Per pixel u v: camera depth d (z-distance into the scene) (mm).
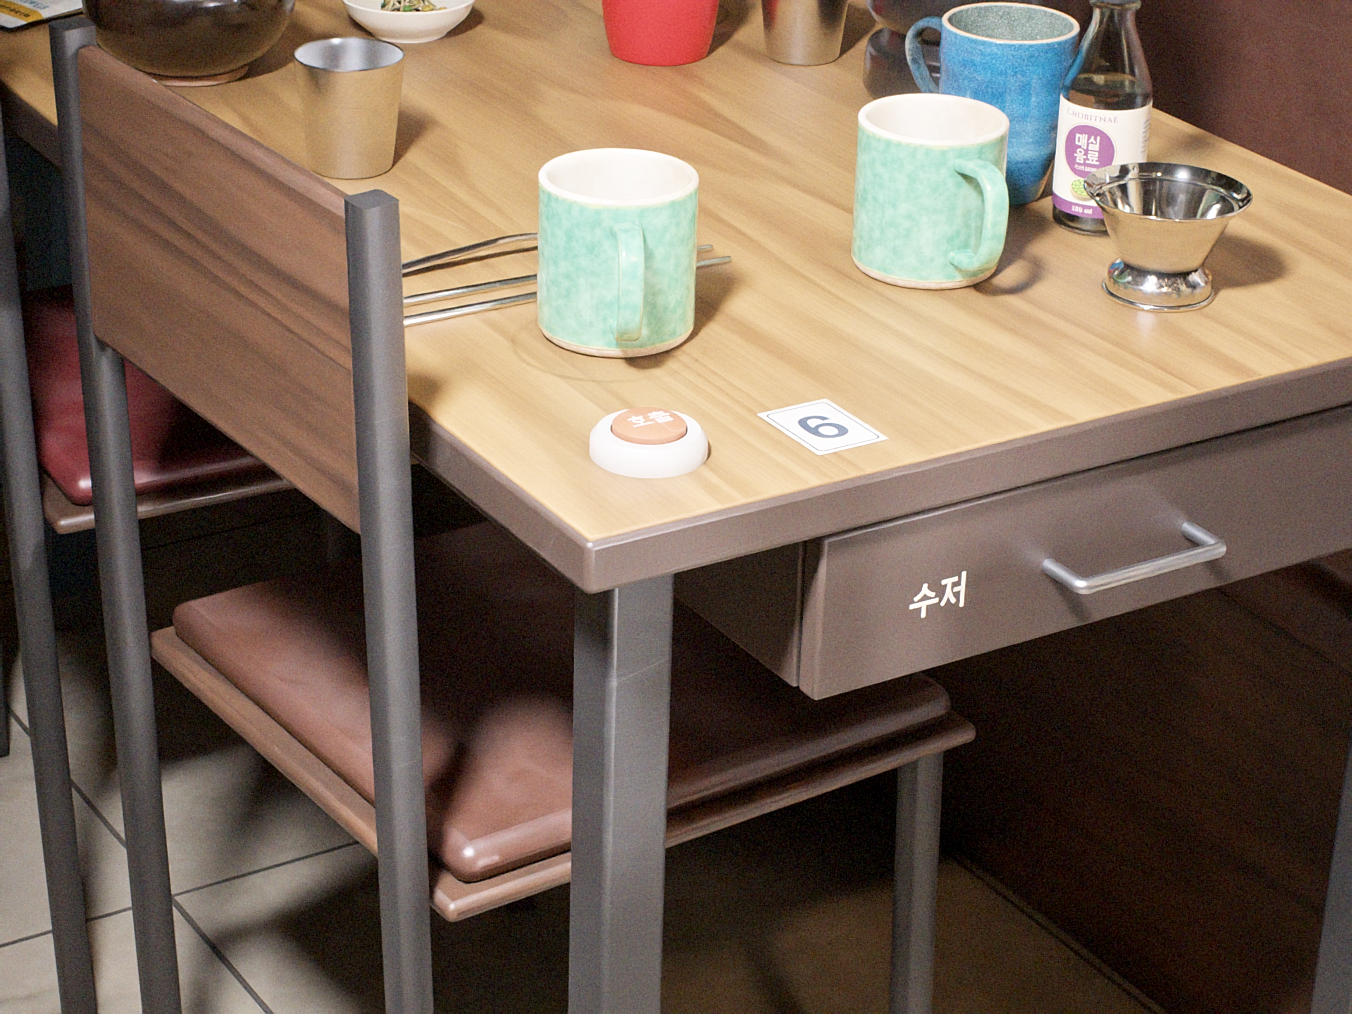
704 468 1606
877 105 1860
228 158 1666
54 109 2100
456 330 1765
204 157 1690
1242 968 2330
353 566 2063
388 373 1585
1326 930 2082
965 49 1929
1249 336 1792
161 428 2255
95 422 1910
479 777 1820
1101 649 2397
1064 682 2448
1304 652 2193
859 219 1850
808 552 1631
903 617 1669
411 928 1738
